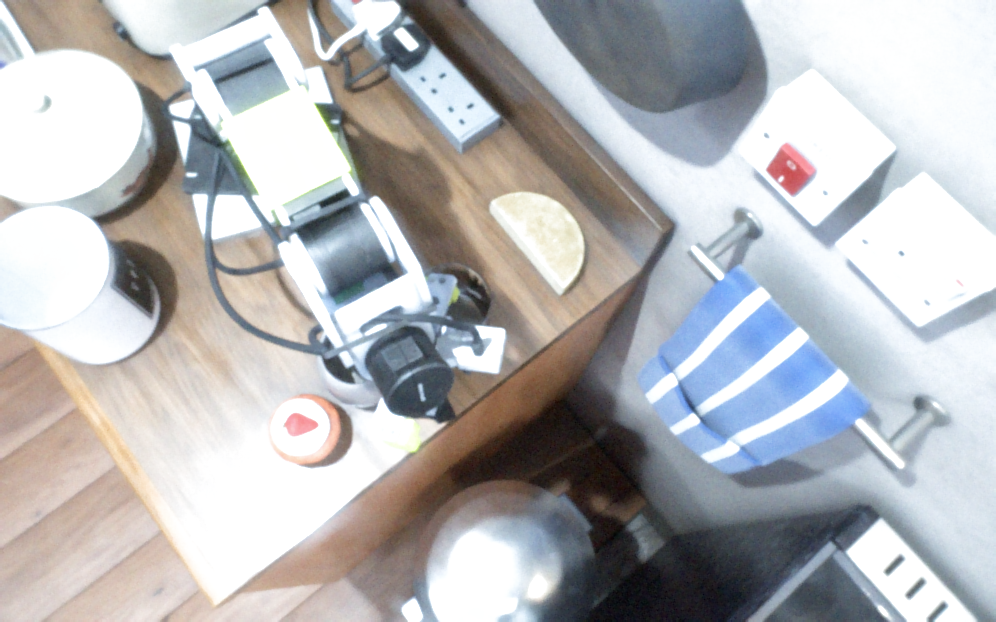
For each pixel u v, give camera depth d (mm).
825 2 531
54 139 866
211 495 880
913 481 820
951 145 521
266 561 861
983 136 497
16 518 1725
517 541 1152
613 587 1729
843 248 618
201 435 900
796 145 583
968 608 894
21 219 811
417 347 591
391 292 589
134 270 870
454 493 1778
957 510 787
